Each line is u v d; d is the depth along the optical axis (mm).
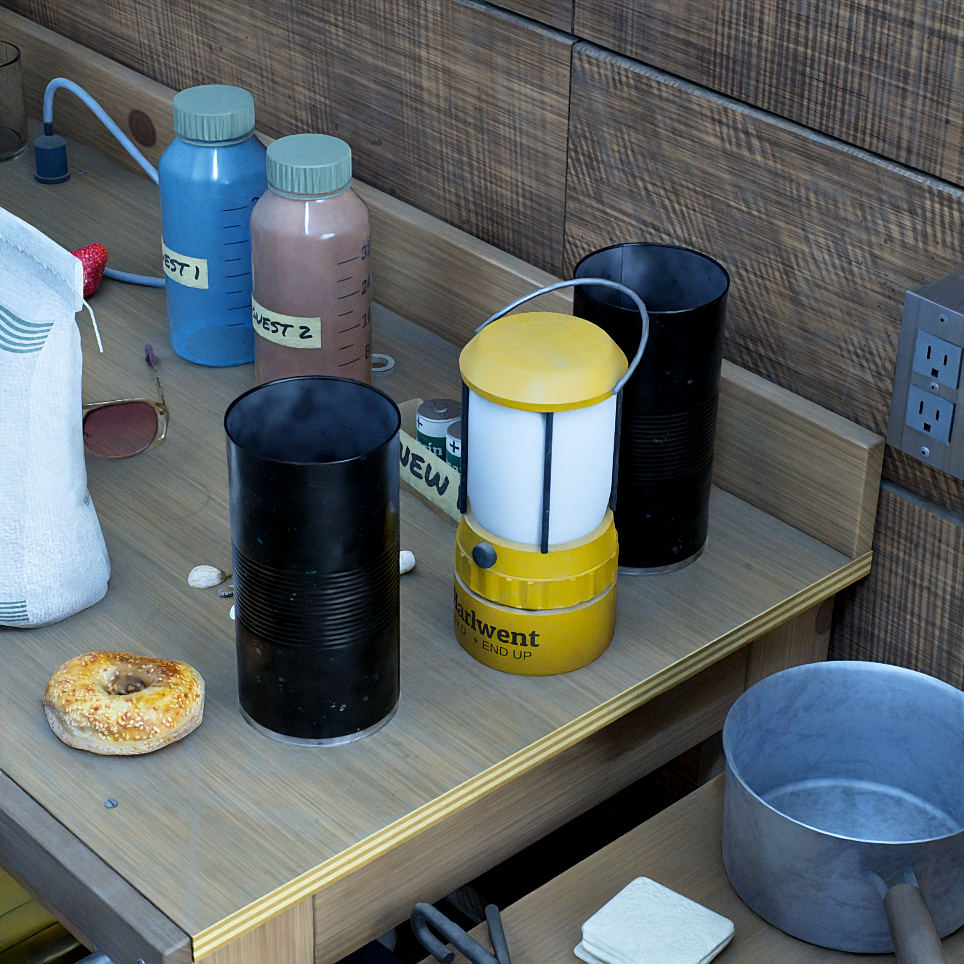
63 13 2094
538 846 1986
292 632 1297
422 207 1786
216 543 1528
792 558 1525
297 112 1868
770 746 1379
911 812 1388
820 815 1384
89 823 1277
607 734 1441
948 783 1372
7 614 1416
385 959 1815
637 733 1465
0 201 1994
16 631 1436
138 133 2021
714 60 1494
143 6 1987
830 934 1275
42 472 1378
